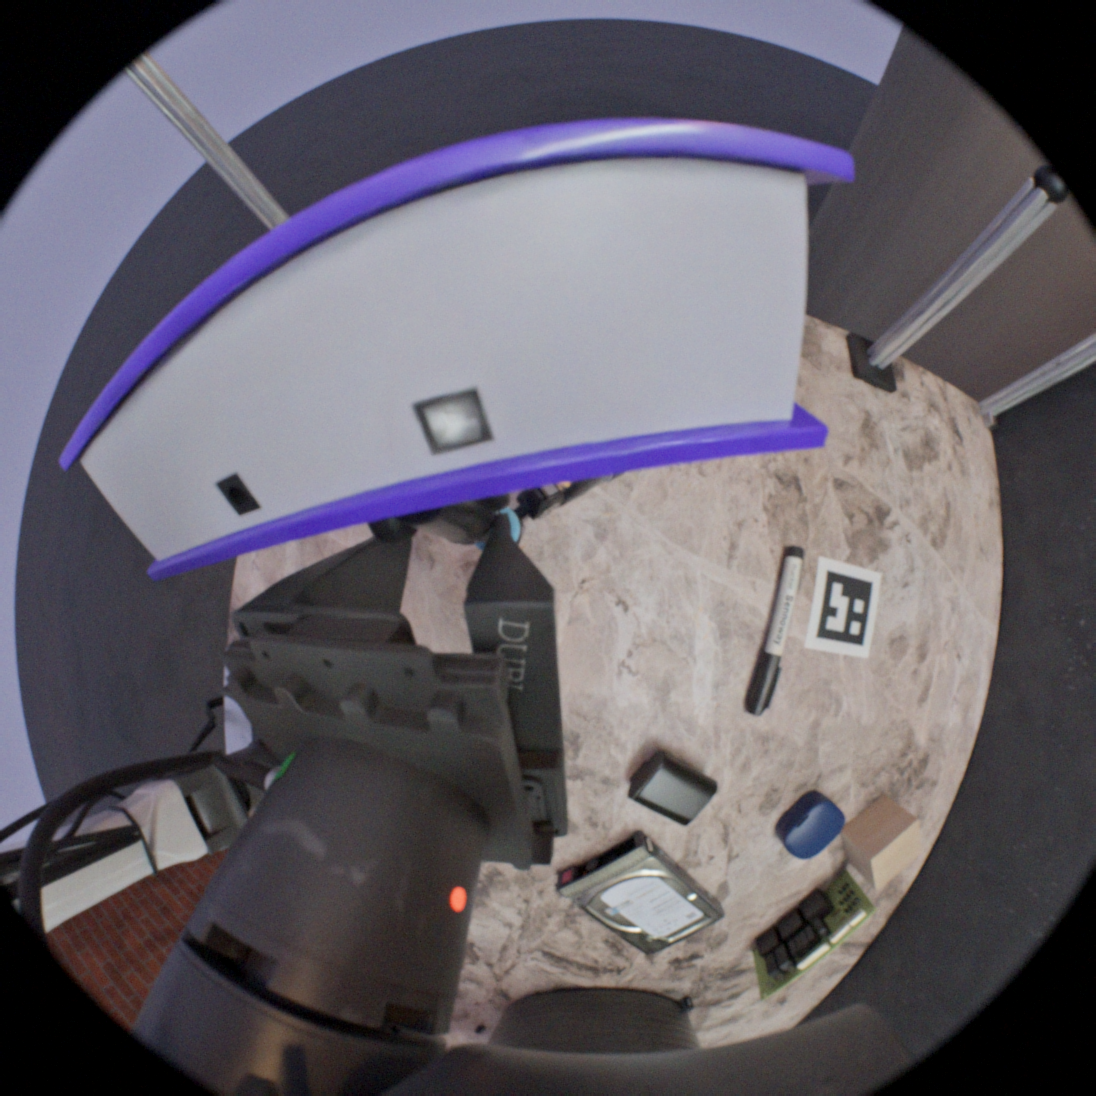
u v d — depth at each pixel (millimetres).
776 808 231
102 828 67
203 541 63
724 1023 175
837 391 263
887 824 175
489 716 65
